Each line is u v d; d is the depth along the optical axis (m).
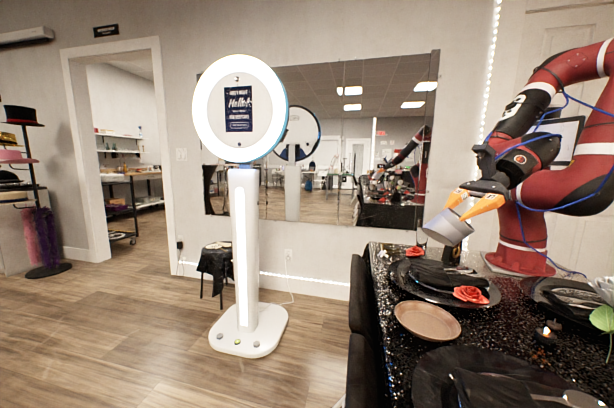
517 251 0.892
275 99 1.216
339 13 1.636
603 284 0.468
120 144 4.802
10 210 2.276
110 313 1.768
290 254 2.024
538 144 0.580
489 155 0.572
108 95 4.525
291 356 1.399
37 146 2.565
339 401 1.060
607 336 0.572
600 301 0.651
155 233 3.661
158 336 1.544
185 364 1.336
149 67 4.648
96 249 2.592
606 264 1.500
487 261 0.970
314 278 2.010
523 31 1.413
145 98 5.302
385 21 1.577
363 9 1.597
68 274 2.350
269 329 1.552
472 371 0.463
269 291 2.085
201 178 2.124
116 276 2.320
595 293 0.740
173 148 2.145
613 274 1.501
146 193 5.454
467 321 0.622
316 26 1.686
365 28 1.612
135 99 5.069
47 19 2.256
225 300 1.945
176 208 2.245
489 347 0.534
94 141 2.511
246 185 1.350
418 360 0.497
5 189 2.267
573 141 0.756
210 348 1.451
